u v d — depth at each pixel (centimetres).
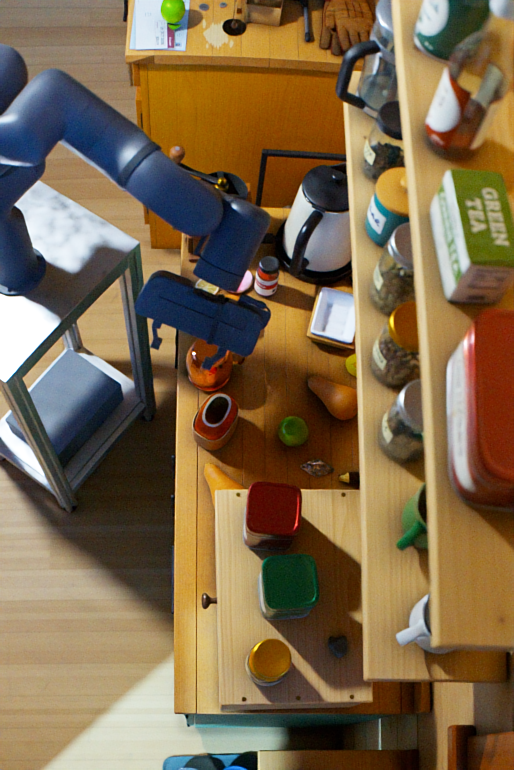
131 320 179.8
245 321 116.4
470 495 75.5
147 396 221.2
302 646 134.5
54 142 90.9
